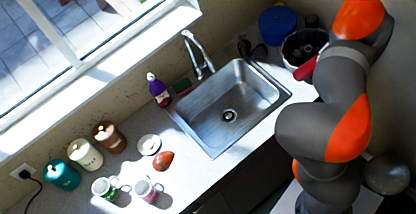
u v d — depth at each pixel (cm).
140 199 168.7
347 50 91.8
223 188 185.8
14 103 165.6
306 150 85.6
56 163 167.4
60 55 349.0
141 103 191.0
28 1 136.6
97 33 353.1
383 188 204.9
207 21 182.6
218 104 204.6
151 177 172.6
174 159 174.6
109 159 180.9
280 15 189.8
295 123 84.6
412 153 204.3
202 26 182.7
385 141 218.8
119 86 174.1
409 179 206.0
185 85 188.0
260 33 192.9
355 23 99.3
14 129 163.8
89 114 173.7
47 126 161.2
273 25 187.8
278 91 180.9
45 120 162.9
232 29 198.1
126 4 239.5
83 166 174.5
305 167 101.0
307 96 176.9
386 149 223.9
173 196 166.5
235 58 194.1
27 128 162.7
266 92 193.8
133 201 168.9
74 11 372.6
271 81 183.9
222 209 203.6
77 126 173.9
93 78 168.7
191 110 199.0
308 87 179.0
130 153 180.3
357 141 81.5
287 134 85.9
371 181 207.8
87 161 171.4
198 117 203.2
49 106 166.0
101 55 171.5
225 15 187.8
